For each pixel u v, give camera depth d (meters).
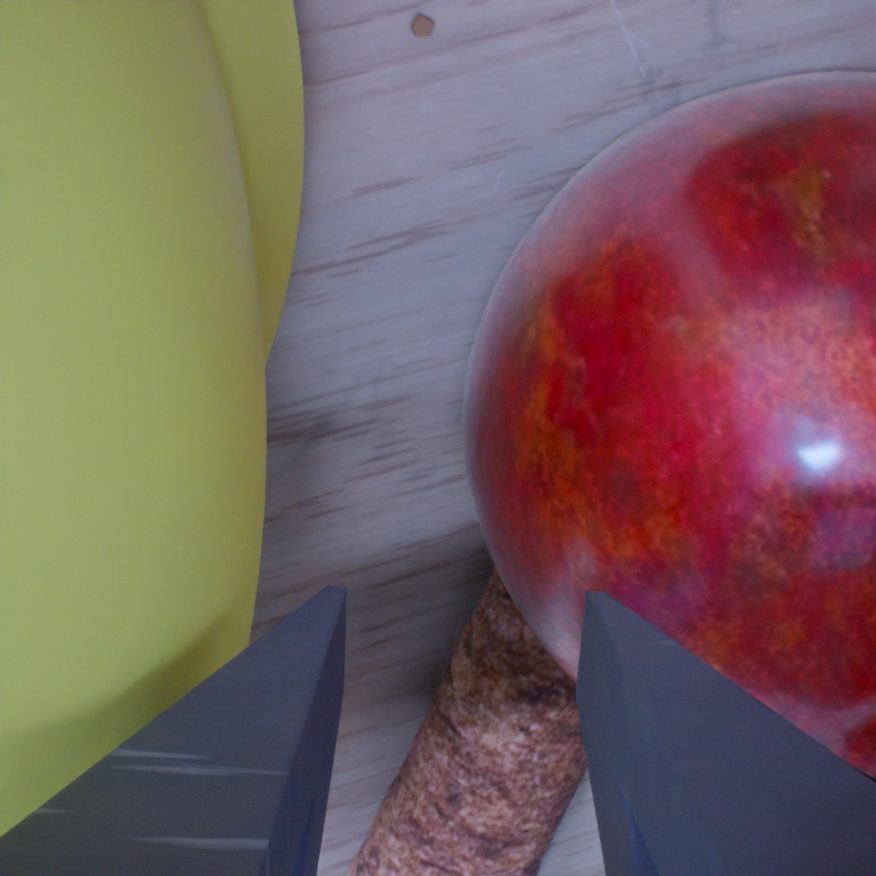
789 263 0.287
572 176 0.347
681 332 0.289
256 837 0.147
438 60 0.326
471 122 0.334
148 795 0.152
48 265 0.170
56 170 0.174
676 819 0.159
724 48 0.344
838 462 0.281
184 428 0.187
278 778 0.155
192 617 0.189
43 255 0.170
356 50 0.320
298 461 0.357
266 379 0.346
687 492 0.287
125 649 0.177
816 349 0.283
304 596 0.373
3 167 0.168
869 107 0.305
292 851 0.162
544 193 0.346
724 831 0.150
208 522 0.191
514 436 0.307
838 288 0.285
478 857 0.381
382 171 0.333
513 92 0.334
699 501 0.286
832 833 0.151
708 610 0.291
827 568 0.285
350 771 0.400
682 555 0.289
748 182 0.295
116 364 0.176
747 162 0.298
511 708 0.371
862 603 0.287
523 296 0.313
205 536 0.191
